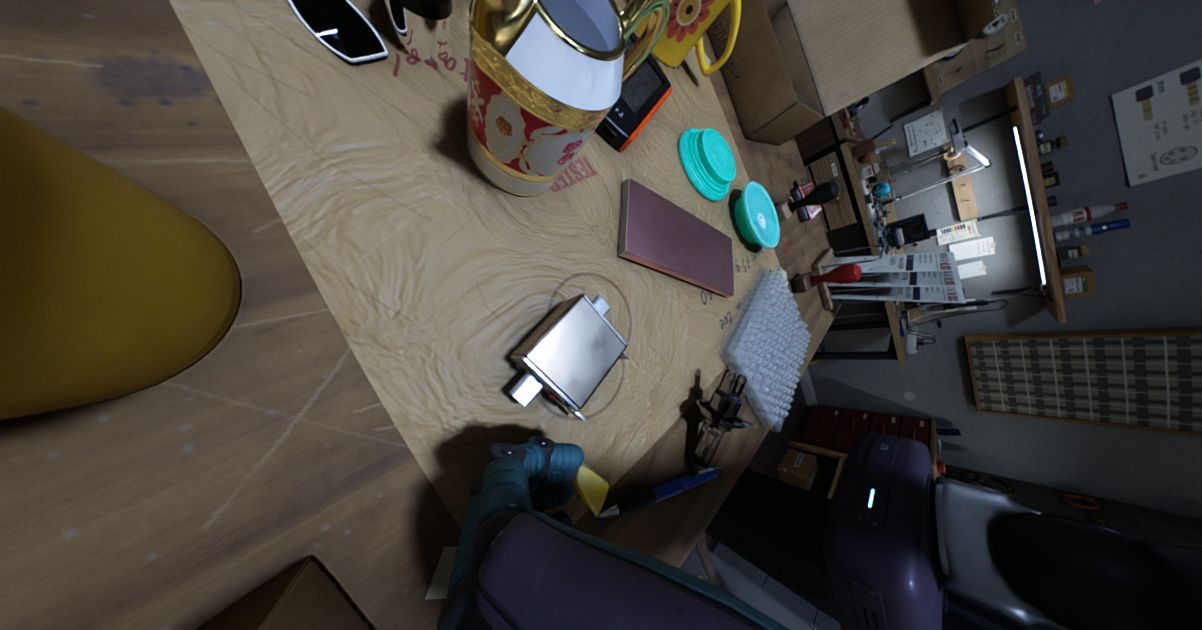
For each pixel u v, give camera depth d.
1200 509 1.018
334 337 0.103
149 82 0.082
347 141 0.112
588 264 0.176
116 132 0.077
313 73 0.108
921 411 1.711
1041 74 0.966
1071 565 0.207
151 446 0.074
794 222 0.409
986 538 0.266
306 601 0.077
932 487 0.313
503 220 0.148
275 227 0.097
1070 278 1.013
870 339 1.803
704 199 0.266
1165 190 0.865
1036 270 1.154
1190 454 0.998
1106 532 0.212
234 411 0.085
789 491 0.523
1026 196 1.096
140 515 0.071
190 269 0.069
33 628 0.059
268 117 0.098
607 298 0.181
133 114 0.080
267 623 0.065
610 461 0.166
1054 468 1.318
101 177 0.053
